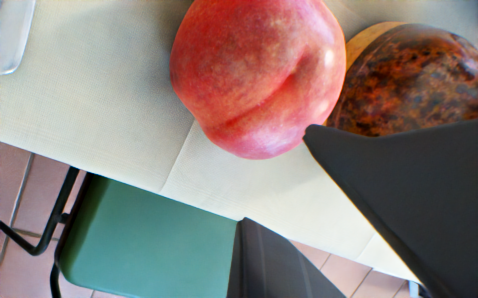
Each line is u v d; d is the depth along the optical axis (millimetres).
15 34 204
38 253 682
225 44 188
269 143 216
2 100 222
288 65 187
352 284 1741
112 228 629
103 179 585
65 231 657
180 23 233
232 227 715
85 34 219
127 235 646
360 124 264
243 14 182
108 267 666
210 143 283
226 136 219
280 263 81
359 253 411
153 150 270
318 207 355
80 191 631
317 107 202
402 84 242
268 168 312
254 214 333
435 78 233
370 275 1752
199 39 195
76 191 1062
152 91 249
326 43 186
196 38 196
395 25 262
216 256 739
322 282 83
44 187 1026
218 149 287
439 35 242
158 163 277
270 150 222
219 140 226
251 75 190
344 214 372
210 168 294
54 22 211
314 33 183
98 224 616
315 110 203
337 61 193
